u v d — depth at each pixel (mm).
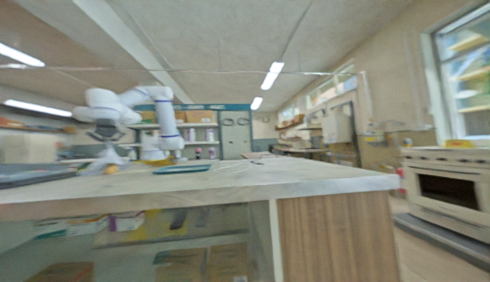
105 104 638
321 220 359
